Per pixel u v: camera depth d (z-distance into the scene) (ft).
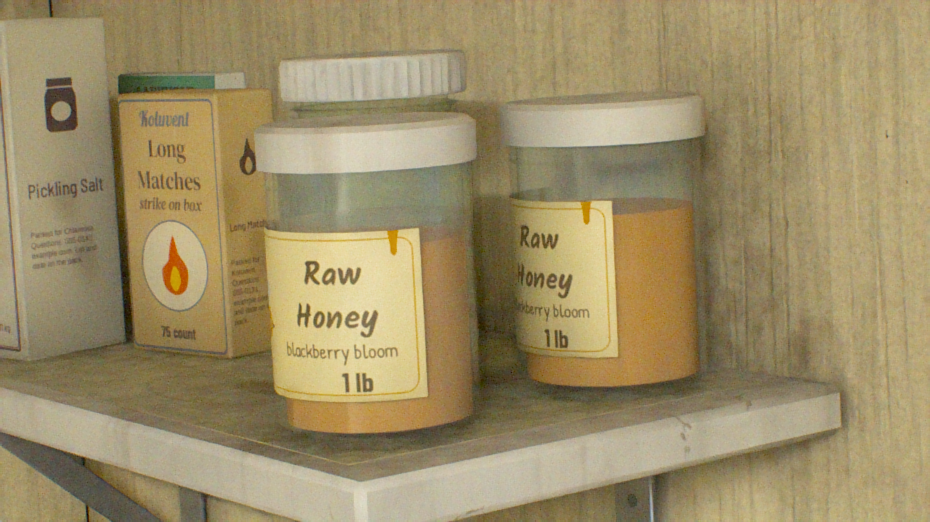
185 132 3.111
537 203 2.648
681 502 2.980
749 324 2.834
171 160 3.138
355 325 2.414
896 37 2.580
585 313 2.631
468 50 3.247
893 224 2.617
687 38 2.867
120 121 3.201
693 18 2.853
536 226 2.653
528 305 2.685
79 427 2.779
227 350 3.110
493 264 3.258
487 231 3.260
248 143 3.115
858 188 2.655
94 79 3.244
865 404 2.687
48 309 3.206
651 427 2.520
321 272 2.417
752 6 2.764
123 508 3.962
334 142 2.385
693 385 2.733
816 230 2.720
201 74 3.433
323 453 2.437
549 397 2.701
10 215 3.169
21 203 3.163
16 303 3.185
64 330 3.228
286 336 2.463
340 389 2.427
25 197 3.167
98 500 3.931
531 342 2.689
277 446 2.488
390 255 2.405
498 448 2.421
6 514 4.334
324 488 2.328
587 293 2.627
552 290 2.649
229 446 2.506
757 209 2.799
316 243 2.415
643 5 2.928
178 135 3.121
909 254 2.602
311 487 2.349
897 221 2.611
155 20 3.988
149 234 3.190
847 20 2.639
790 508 2.812
